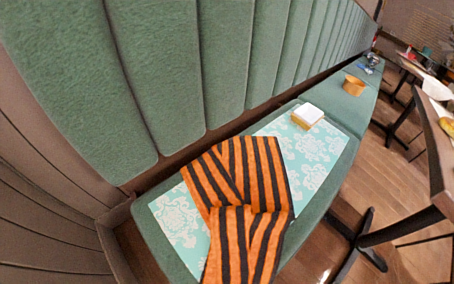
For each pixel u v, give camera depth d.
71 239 0.369
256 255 0.304
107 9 0.154
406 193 0.797
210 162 0.465
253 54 0.405
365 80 0.991
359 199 0.821
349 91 0.788
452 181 0.097
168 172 0.577
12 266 0.114
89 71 0.179
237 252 0.302
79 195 0.478
